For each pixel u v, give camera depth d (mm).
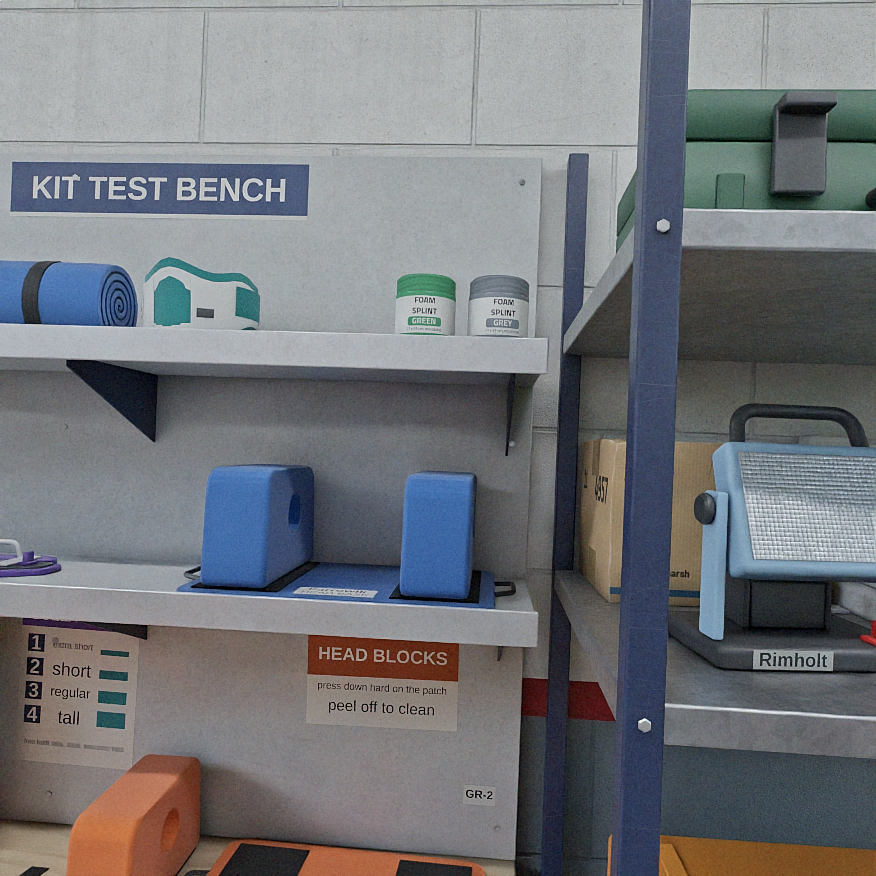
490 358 813
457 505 840
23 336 855
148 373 1094
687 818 1080
